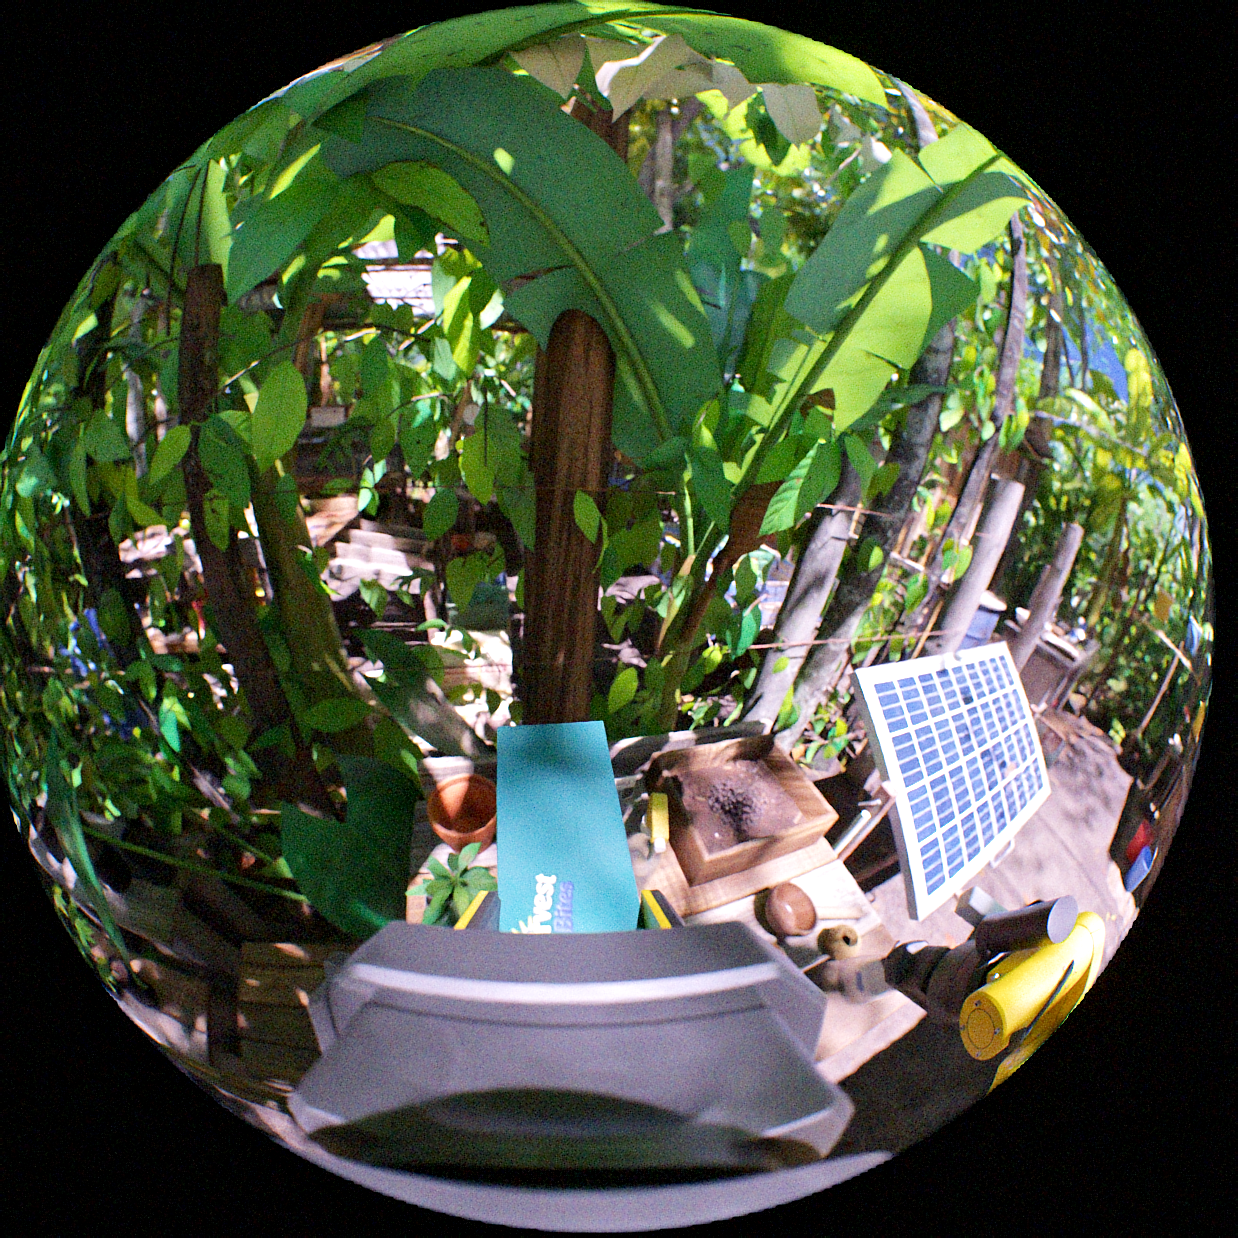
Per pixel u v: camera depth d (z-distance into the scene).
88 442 0.267
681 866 0.627
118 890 0.382
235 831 1.026
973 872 0.656
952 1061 0.499
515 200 0.364
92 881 0.219
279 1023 0.432
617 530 0.799
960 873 0.652
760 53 0.112
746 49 0.112
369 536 2.224
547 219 0.386
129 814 0.417
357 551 2.011
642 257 0.444
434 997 0.056
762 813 0.695
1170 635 1.522
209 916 0.648
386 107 0.171
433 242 0.375
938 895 0.616
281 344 0.483
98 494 0.436
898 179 0.234
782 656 1.039
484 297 0.521
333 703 0.840
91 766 0.353
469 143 0.263
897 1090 0.496
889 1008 0.375
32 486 0.234
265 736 0.720
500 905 0.128
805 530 1.174
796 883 0.606
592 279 0.478
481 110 0.216
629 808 0.739
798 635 1.053
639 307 0.526
